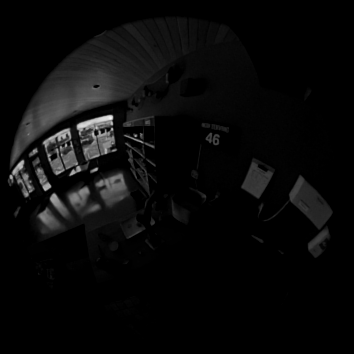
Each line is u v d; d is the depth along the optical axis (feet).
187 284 2.941
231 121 2.117
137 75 3.185
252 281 2.130
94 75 1.438
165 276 3.327
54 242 2.179
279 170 1.441
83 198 7.118
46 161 4.666
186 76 2.285
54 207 4.817
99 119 8.778
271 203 1.804
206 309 1.474
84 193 7.737
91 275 2.160
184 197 3.618
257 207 2.235
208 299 2.018
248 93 1.259
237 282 2.476
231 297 1.755
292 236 1.021
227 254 3.877
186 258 4.249
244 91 1.307
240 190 2.673
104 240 2.264
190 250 4.662
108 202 7.270
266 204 1.957
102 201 7.256
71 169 8.822
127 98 7.838
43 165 4.303
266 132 1.434
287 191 1.307
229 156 2.647
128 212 6.705
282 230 1.427
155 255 2.201
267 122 1.288
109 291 1.820
